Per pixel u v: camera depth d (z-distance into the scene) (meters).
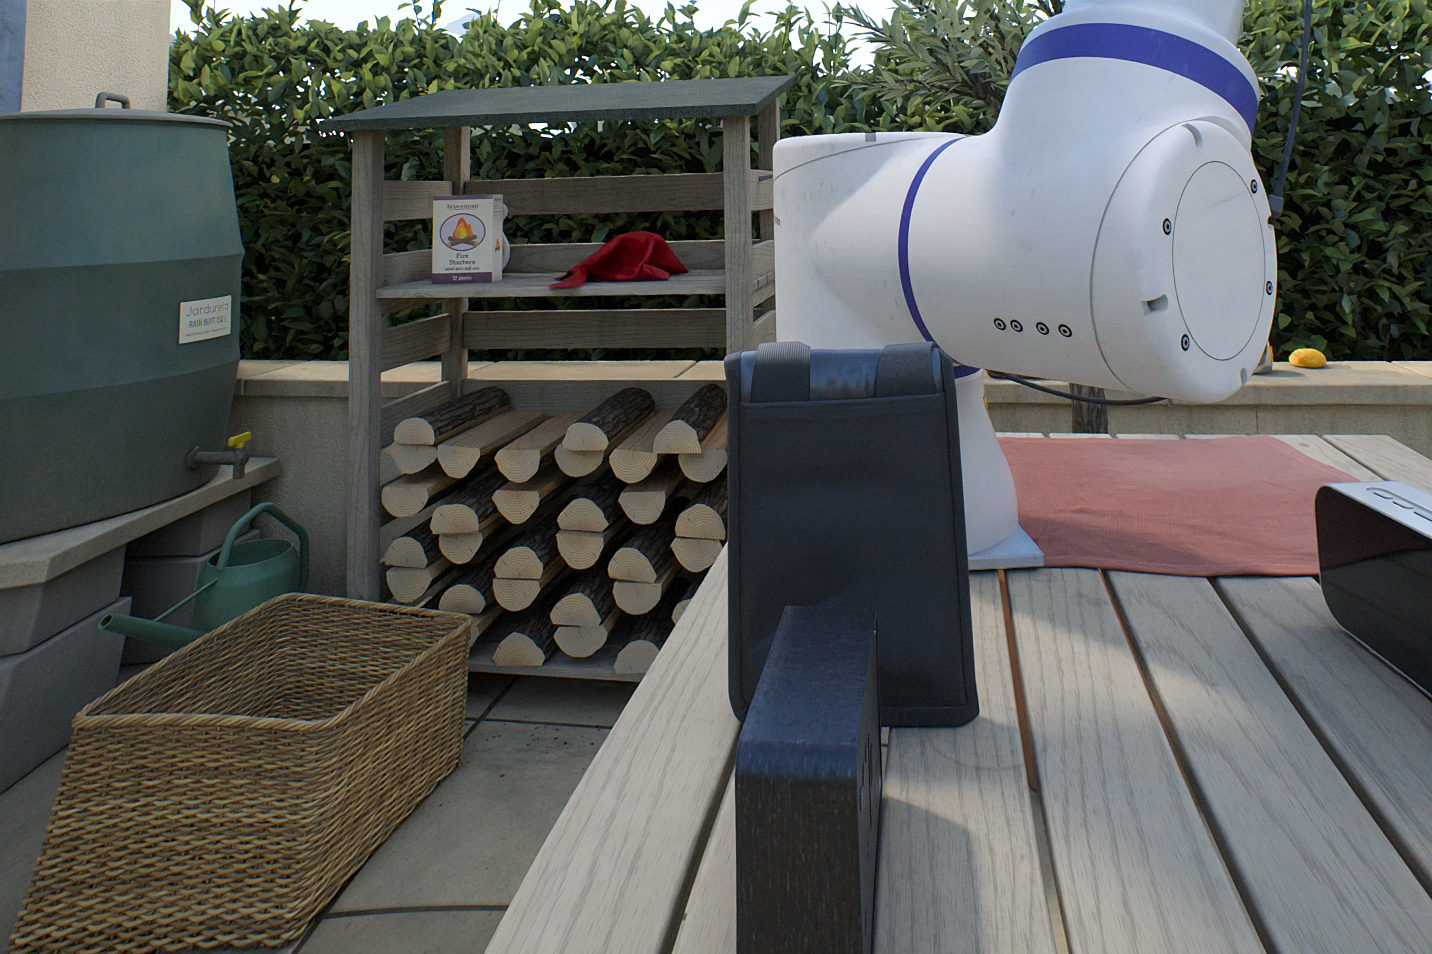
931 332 0.614
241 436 2.033
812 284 0.680
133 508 1.939
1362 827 0.394
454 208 2.028
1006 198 0.564
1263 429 2.012
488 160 2.792
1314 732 0.460
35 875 1.464
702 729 0.455
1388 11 2.518
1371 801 0.413
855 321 0.662
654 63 2.762
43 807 1.736
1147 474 0.830
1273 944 0.345
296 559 2.022
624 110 1.794
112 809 1.442
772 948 0.294
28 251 1.868
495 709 1.822
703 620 0.574
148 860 1.417
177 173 2.044
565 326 2.222
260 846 1.374
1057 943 1.270
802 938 0.293
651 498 1.814
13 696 1.778
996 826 0.382
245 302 2.892
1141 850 0.371
